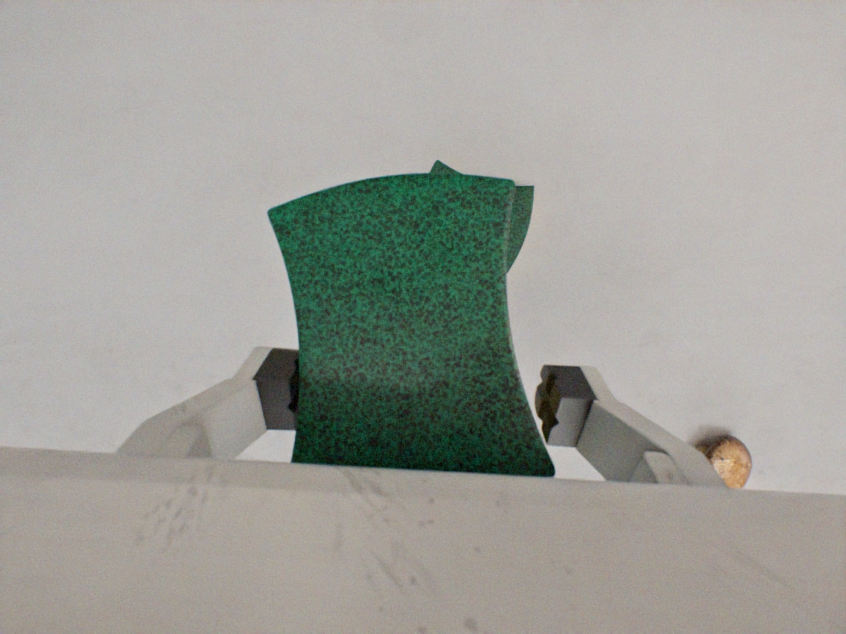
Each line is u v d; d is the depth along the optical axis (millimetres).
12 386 377
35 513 55
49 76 332
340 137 322
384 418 97
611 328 328
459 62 307
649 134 305
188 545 53
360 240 103
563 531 57
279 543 53
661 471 77
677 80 298
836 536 59
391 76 313
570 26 298
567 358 334
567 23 298
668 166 307
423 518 58
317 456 97
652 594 50
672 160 306
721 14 290
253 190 333
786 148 299
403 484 63
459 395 97
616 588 51
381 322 100
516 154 314
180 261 347
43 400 376
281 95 321
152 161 336
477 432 96
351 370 99
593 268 322
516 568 52
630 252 318
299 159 327
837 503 65
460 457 95
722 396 329
